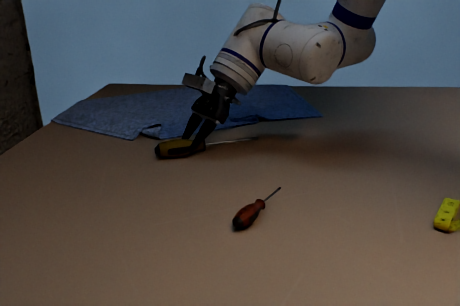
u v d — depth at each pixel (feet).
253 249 2.103
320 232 2.230
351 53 3.090
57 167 3.002
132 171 2.923
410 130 3.551
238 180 2.775
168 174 2.871
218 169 2.929
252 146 3.293
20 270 1.996
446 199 2.415
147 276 1.937
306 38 2.781
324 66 2.848
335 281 1.891
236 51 3.053
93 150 3.268
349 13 2.974
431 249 2.094
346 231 2.236
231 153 3.176
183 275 1.938
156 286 1.877
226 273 1.945
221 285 1.874
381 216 2.365
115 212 2.441
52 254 2.100
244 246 2.126
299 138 3.429
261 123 3.769
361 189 2.645
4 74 5.094
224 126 3.672
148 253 2.089
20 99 5.447
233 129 3.642
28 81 5.608
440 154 3.106
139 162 3.055
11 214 2.446
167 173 2.885
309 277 1.915
